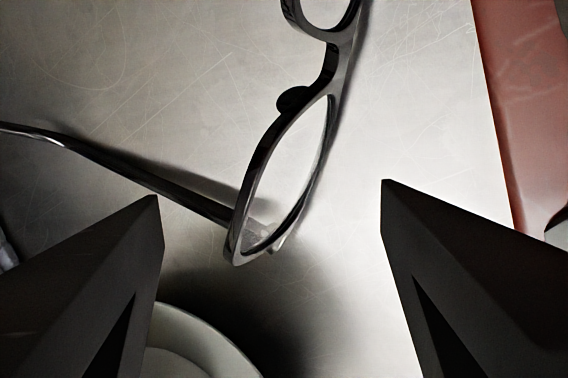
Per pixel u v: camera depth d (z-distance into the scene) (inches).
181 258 10.97
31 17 10.66
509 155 7.10
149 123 10.27
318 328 10.11
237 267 10.45
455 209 3.92
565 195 6.95
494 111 7.05
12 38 11.03
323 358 10.27
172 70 9.70
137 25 9.72
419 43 7.85
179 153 10.20
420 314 3.96
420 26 7.77
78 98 10.80
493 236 3.51
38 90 11.17
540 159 6.94
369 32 8.09
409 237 4.03
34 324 2.92
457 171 8.18
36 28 10.69
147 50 9.79
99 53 10.25
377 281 9.31
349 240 9.29
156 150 10.40
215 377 10.99
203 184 10.19
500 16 6.63
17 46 11.04
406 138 8.35
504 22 6.63
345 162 8.88
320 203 9.30
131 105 10.31
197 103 9.70
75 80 10.69
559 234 6.87
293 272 9.96
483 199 8.15
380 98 8.33
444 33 7.67
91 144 11.03
